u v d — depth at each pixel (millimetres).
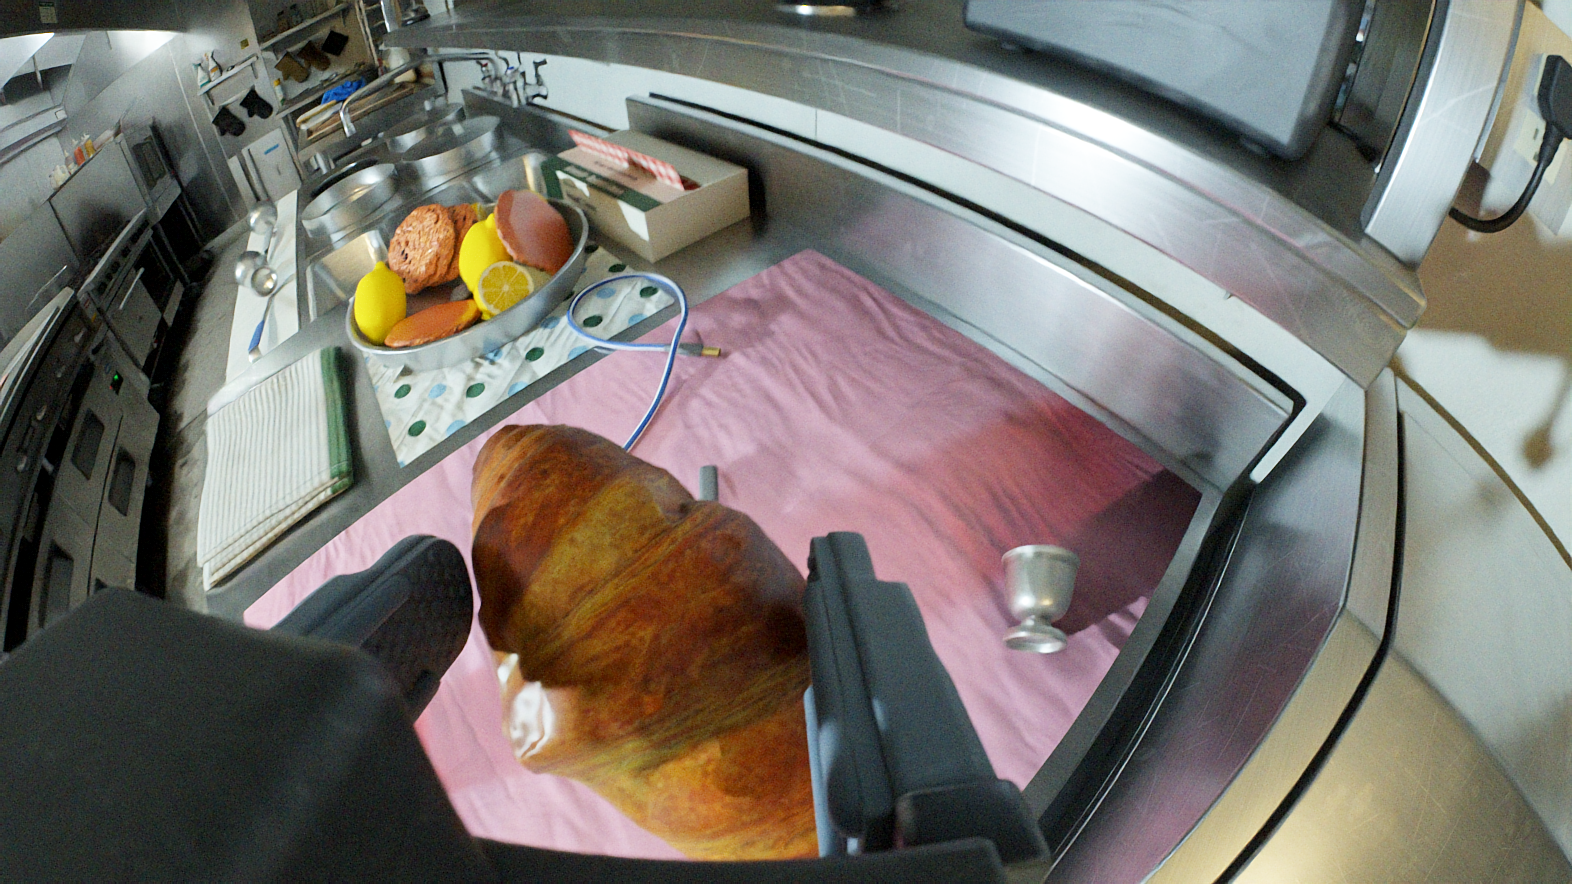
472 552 114
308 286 700
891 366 466
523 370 468
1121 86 181
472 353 473
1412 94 80
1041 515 371
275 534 344
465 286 552
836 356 474
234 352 598
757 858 98
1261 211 128
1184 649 298
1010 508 376
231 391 472
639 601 98
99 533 861
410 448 411
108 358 1145
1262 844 126
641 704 91
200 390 1836
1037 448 410
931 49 190
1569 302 97
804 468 399
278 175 3110
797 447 411
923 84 197
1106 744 304
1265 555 262
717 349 467
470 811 241
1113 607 324
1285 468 313
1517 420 162
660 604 99
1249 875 123
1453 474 177
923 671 65
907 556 354
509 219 491
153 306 1822
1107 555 349
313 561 337
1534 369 139
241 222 3084
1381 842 99
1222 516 433
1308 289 128
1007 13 181
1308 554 202
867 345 483
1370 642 134
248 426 412
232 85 2334
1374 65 332
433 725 271
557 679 91
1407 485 174
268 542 343
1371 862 97
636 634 96
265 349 594
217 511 341
